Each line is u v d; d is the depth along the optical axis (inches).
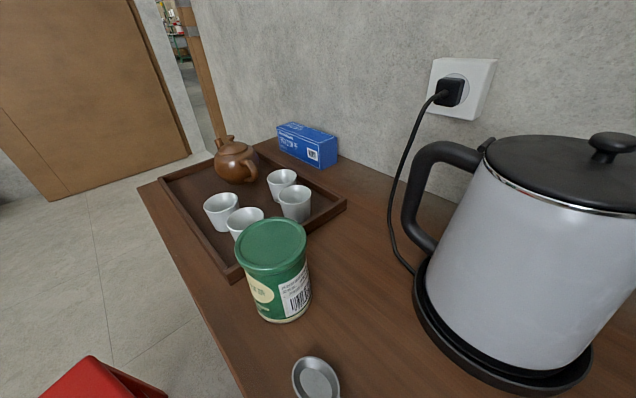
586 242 6.68
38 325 38.51
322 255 16.28
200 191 22.98
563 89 12.96
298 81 28.53
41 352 35.21
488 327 9.34
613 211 6.19
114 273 45.78
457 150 10.06
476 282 9.17
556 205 6.70
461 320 10.15
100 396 18.59
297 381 10.32
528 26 12.97
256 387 10.52
